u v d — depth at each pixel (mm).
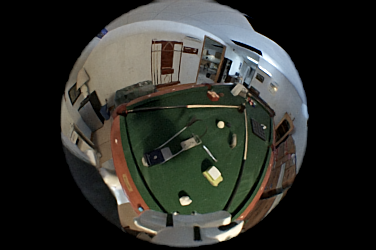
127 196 197
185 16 442
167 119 609
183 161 422
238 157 454
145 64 1477
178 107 694
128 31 440
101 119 1159
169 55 1613
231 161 435
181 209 229
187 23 825
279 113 1339
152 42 1072
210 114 708
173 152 451
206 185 335
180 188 318
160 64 1707
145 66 1519
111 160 462
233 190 297
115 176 312
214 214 80
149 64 1540
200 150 477
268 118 937
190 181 349
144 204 194
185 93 896
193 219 71
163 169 377
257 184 258
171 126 572
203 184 339
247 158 446
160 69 1821
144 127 535
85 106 590
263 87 1700
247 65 3935
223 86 1206
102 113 1147
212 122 645
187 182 344
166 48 1399
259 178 309
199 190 315
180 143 495
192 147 486
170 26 843
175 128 565
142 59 1324
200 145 500
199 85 1019
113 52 668
